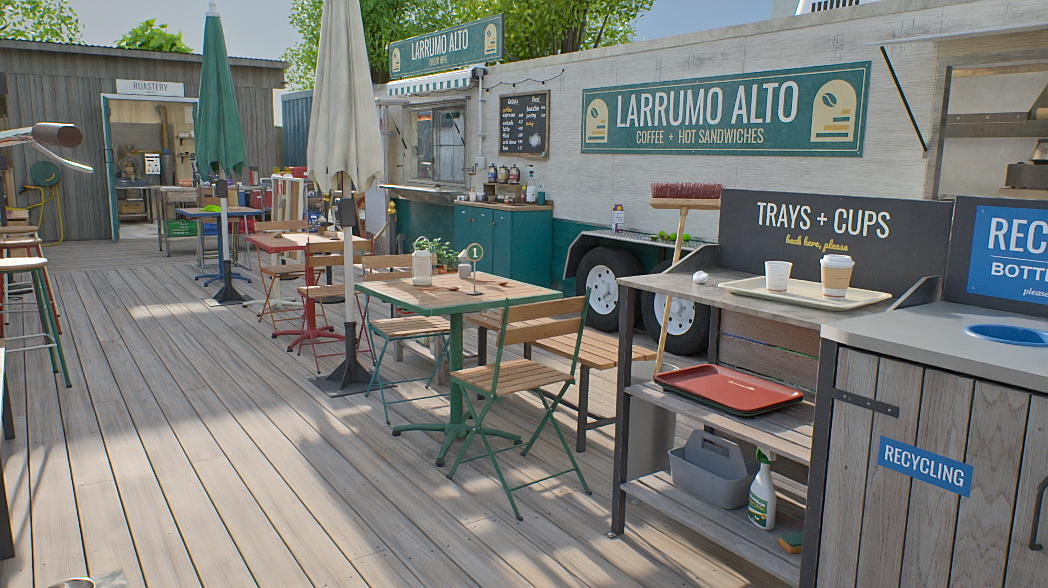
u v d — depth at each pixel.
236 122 6.331
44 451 3.316
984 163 5.254
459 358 3.426
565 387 3.061
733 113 4.786
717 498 2.456
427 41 8.260
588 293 2.895
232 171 11.723
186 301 6.602
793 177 4.465
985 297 1.998
